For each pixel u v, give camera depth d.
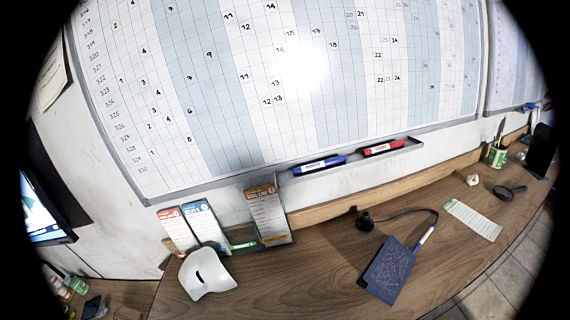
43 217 0.209
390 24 0.266
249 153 0.364
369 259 0.358
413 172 0.498
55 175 0.282
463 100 0.378
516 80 0.362
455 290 0.219
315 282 0.342
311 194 0.466
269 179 0.422
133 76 0.239
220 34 0.243
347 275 0.339
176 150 0.330
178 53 0.243
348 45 0.284
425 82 0.339
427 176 0.497
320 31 0.265
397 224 0.421
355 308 0.269
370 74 0.318
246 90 0.301
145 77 0.247
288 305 0.305
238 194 0.429
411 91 0.347
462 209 0.377
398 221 0.429
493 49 0.292
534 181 0.306
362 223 0.441
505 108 0.421
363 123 0.371
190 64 0.258
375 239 0.402
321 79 0.312
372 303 0.268
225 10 0.222
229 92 0.297
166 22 0.208
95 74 0.209
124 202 0.382
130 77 0.238
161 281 0.385
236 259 0.439
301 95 0.322
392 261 0.307
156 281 0.573
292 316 0.282
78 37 0.154
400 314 0.230
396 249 0.325
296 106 0.331
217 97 0.297
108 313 0.391
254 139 0.350
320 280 0.344
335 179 0.455
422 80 0.335
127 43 0.204
